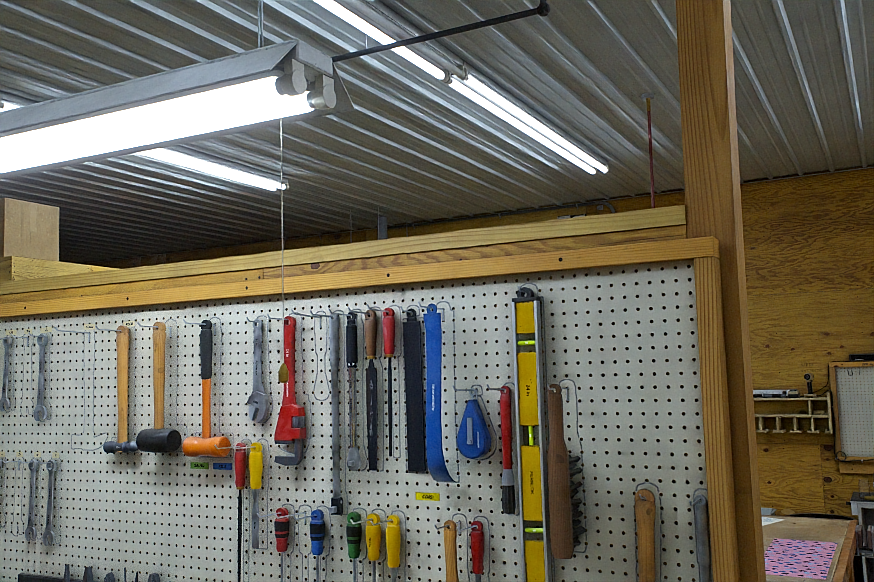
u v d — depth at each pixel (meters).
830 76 4.671
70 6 3.511
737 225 1.667
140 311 2.313
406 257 1.978
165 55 4.100
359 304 1.984
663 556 1.621
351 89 4.639
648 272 1.671
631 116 5.280
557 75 4.509
